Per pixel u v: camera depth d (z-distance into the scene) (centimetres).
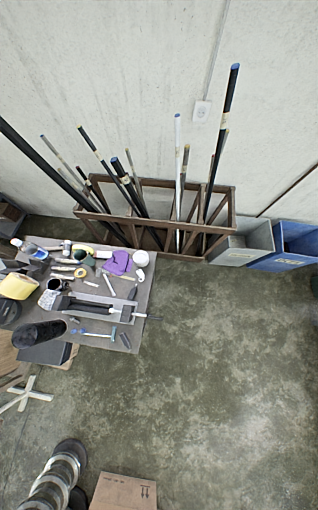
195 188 121.5
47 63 66.4
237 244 165.0
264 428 125.3
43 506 79.7
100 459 119.5
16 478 114.7
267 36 51.7
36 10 52.3
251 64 58.8
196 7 48.2
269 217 148.1
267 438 122.7
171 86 69.0
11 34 58.7
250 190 120.3
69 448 119.7
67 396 136.1
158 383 139.1
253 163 98.8
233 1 46.0
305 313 159.2
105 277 77.7
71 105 81.6
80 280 79.8
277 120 75.1
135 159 108.7
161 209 161.3
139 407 132.5
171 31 53.9
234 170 105.7
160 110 78.6
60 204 179.5
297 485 110.8
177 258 175.6
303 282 171.5
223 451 120.3
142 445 122.7
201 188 114.2
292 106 69.0
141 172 119.0
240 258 152.2
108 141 98.6
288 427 125.0
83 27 55.4
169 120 82.5
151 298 167.9
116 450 121.6
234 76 40.5
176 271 178.8
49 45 60.9
